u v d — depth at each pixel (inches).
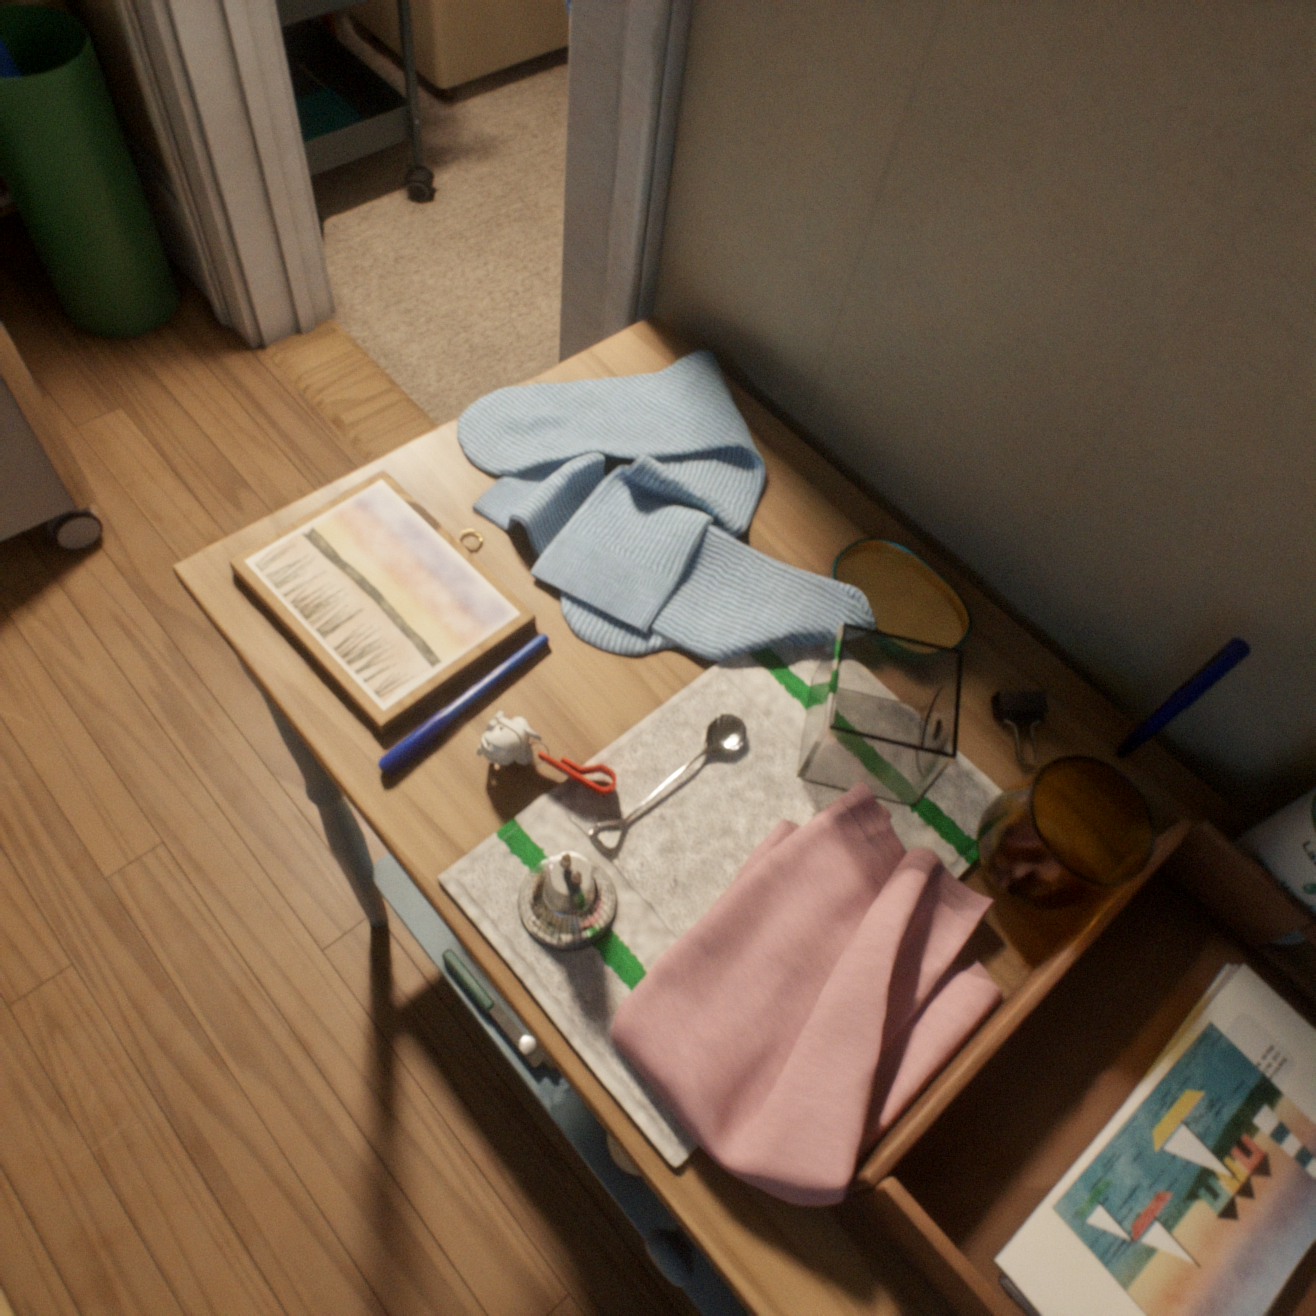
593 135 32.95
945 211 25.47
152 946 52.52
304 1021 51.44
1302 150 19.03
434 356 76.63
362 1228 47.07
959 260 25.92
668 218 33.49
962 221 25.26
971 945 24.58
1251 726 26.79
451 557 28.26
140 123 69.44
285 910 54.21
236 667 61.37
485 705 26.54
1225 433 23.06
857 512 31.36
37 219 65.95
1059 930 25.02
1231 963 24.80
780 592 28.51
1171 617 26.85
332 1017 51.69
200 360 73.87
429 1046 51.47
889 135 25.53
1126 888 23.65
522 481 30.36
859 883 24.53
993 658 29.06
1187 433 23.75
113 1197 46.63
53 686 59.43
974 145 23.94
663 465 31.27
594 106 32.17
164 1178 47.24
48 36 63.56
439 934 46.66
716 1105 21.21
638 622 27.85
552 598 28.50
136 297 72.07
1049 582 29.41
